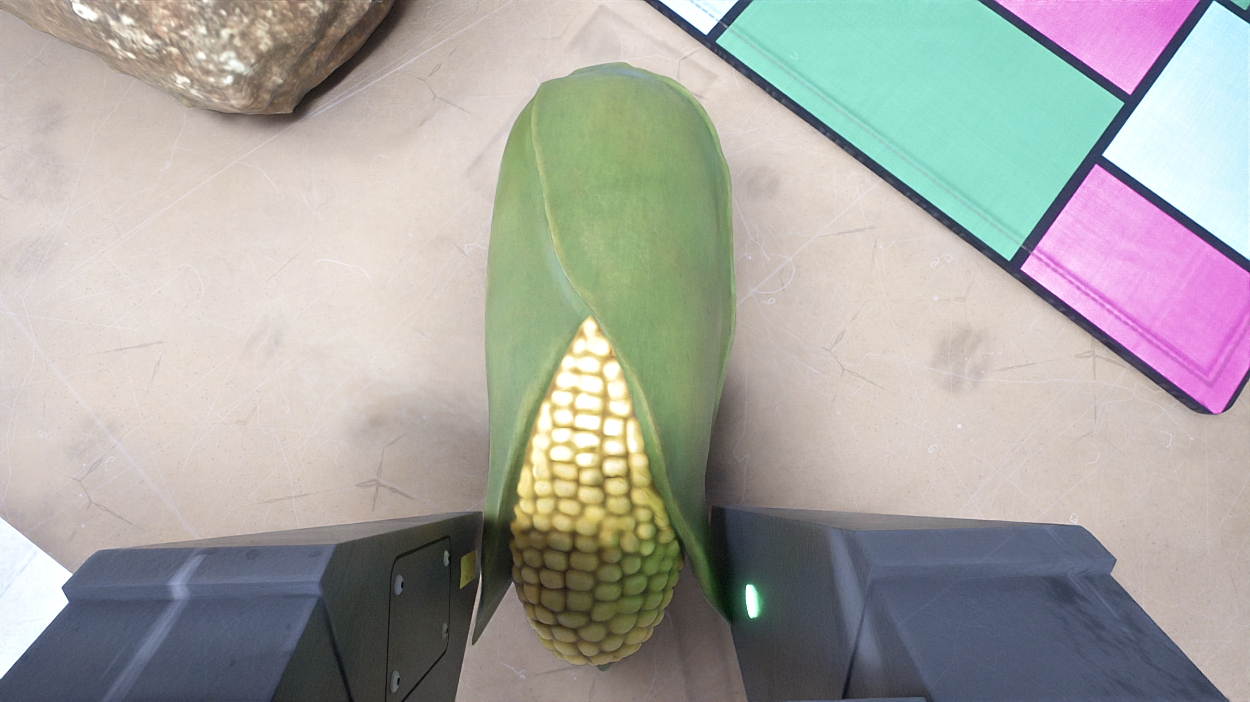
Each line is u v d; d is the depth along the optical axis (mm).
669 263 134
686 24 208
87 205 192
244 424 181
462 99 204
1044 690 55
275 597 65
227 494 177
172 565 66
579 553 128
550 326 131
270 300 188
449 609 119
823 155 204
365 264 192
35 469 177
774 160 203
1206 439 190
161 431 180
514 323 136
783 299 194
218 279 189
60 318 185
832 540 76
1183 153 206
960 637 60
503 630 173
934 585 66
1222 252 199
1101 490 186
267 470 179
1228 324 194
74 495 176
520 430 131
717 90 208
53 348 183
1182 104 209
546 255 134
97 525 174
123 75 201
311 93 202
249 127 199
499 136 202
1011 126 205
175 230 192
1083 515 185
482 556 140
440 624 113
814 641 84
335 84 203
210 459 179
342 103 202
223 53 160
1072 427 190
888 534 69
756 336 192
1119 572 182
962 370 192
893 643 62
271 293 189
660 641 174
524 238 139
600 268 129
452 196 197
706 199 147
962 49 210
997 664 58
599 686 171
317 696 64
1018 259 196
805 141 205
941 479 185
